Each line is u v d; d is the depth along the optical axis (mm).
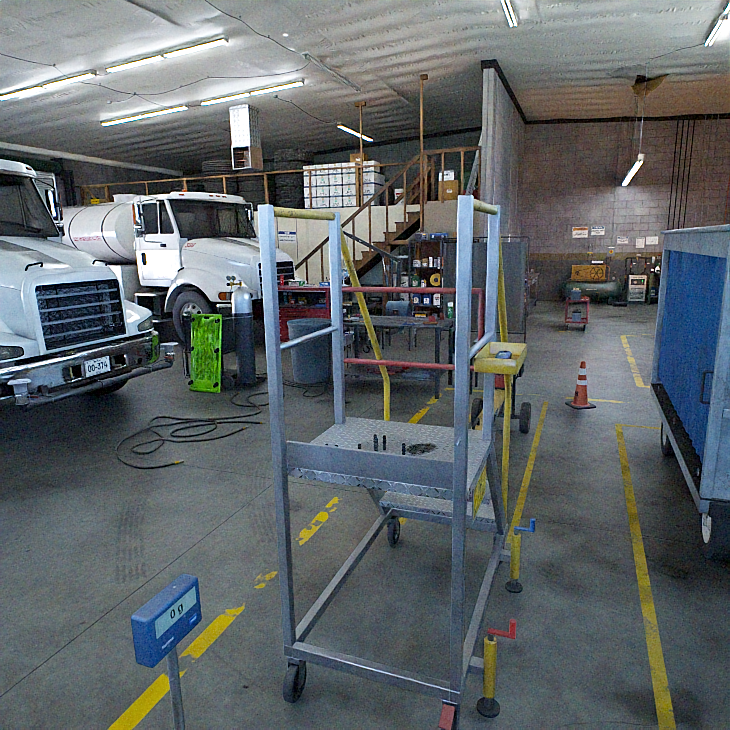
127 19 7754
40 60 8956
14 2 7026
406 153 17233
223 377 7089
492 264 2179
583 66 10736
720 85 11656
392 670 2097
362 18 8315
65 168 15948
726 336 2645
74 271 5421
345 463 2006
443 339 10412
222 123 13870
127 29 8072
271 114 13377
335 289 2444
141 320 6245
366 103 12996
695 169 14634
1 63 8960
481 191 11158
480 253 9641
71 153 15841
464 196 1623
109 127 13409
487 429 2326
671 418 4075
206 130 14463
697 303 3525
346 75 10858
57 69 9279
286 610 2197
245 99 11989
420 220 11817
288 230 14084
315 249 12830
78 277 5430
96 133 13854
